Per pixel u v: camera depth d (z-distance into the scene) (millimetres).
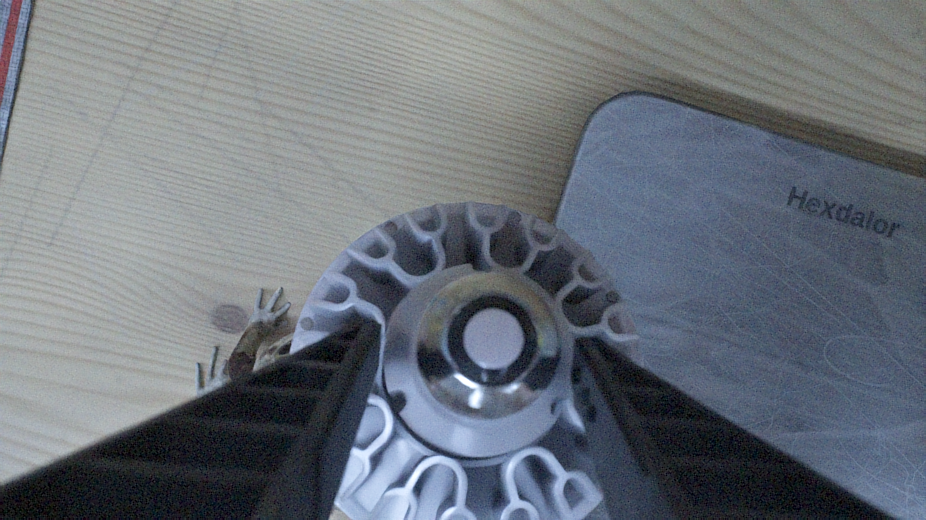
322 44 288
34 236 297
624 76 288
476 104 290
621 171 273
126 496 86
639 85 288
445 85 289
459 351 134
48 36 290
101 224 296
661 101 271
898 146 288
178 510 86
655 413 129
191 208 295
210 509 86
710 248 275
